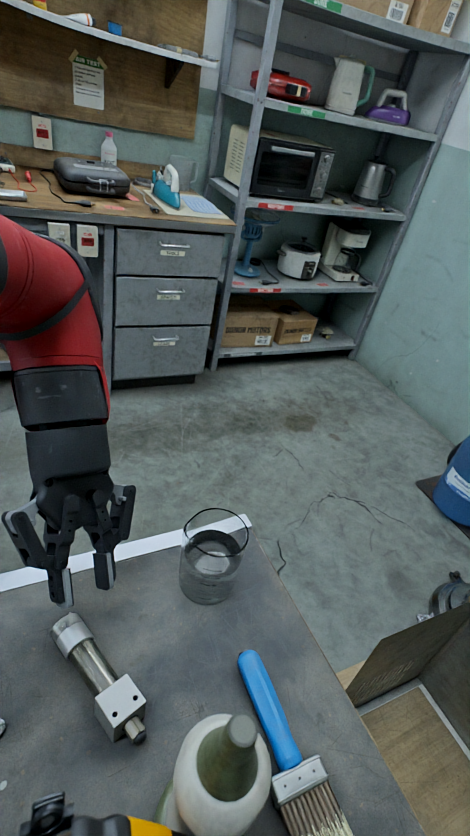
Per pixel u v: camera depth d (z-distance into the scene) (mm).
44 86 2006
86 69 2029
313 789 434
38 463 441
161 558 616
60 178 1942
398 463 2409
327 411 2674
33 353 429
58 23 1764
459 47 2238
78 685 481
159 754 448
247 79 2323
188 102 2258
